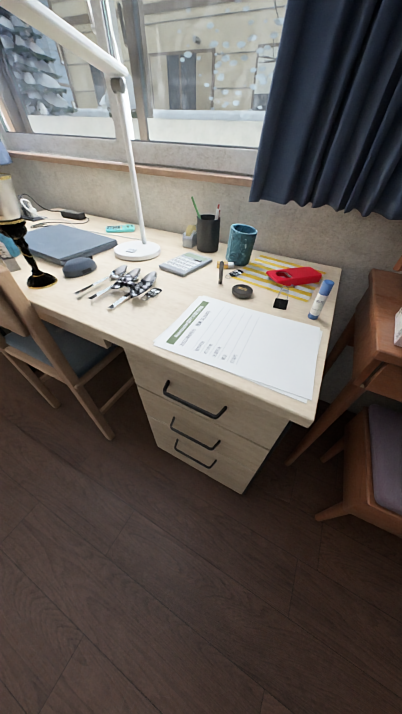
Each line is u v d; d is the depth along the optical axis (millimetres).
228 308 508
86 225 924
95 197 987
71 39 378
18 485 859
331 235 678
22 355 778
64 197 1070
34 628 614
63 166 962
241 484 734
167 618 637
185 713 533
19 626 616
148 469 920
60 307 487
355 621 648
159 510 820
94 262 618
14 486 856
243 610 654
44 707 531
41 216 961
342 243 678
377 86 442
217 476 803
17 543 739
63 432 1017
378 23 377
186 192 794
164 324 458
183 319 470
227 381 357
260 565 725
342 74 428
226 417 486
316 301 465
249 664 587
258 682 568
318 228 682
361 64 410
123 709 533
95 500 834
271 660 593
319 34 410
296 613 654
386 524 568
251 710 539
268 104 451
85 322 452
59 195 1076
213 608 654
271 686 564
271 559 737
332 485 905
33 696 541
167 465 934
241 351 406
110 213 1005
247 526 797
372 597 684
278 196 593
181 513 817
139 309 494
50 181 1047
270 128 478
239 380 359
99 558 721
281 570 719
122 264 661
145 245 739
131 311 487
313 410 324
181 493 863
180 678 567
